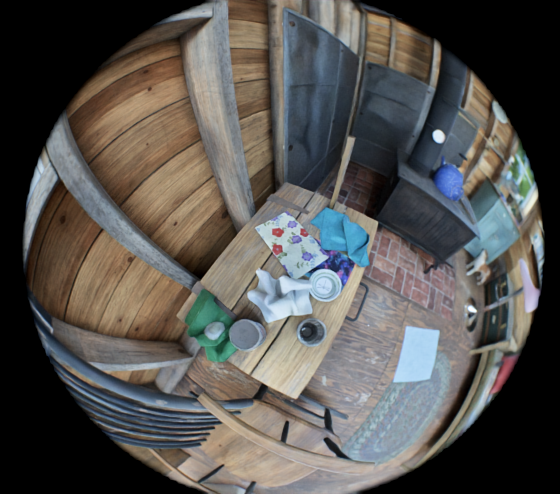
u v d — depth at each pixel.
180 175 0.419
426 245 0.815
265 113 0.572
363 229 0.523
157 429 0.118
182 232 0.544
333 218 0.581
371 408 0.548
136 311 0.428
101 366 0.146
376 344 0.781
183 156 0.389
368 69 0.642
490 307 0.474
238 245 0.532
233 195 0.596
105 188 0.207
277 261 0.504
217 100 0.260
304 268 0.482
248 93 0.422
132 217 0.325
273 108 0.571
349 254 0.502
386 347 0.762
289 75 0.315
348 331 0.839
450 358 0.589
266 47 0.272
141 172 0.291
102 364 0.153
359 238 0.517
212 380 0.682
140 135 0.225
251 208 0.642
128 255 0.351
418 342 0.737
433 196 0.559
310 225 0.570
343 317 0.416
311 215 0.593
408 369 0.647
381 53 0.439
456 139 0.623
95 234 0.219
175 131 0.311
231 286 0.464
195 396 0.561
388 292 0.943
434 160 0.517
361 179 1.514
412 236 0.849
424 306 0.860
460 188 0.480
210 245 0.743
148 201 0.357
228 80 0.219
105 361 0.174
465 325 0.691
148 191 0.341
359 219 0.586
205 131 0.369
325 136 0.887
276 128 0.666
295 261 0.491
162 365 0.455
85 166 0.099
